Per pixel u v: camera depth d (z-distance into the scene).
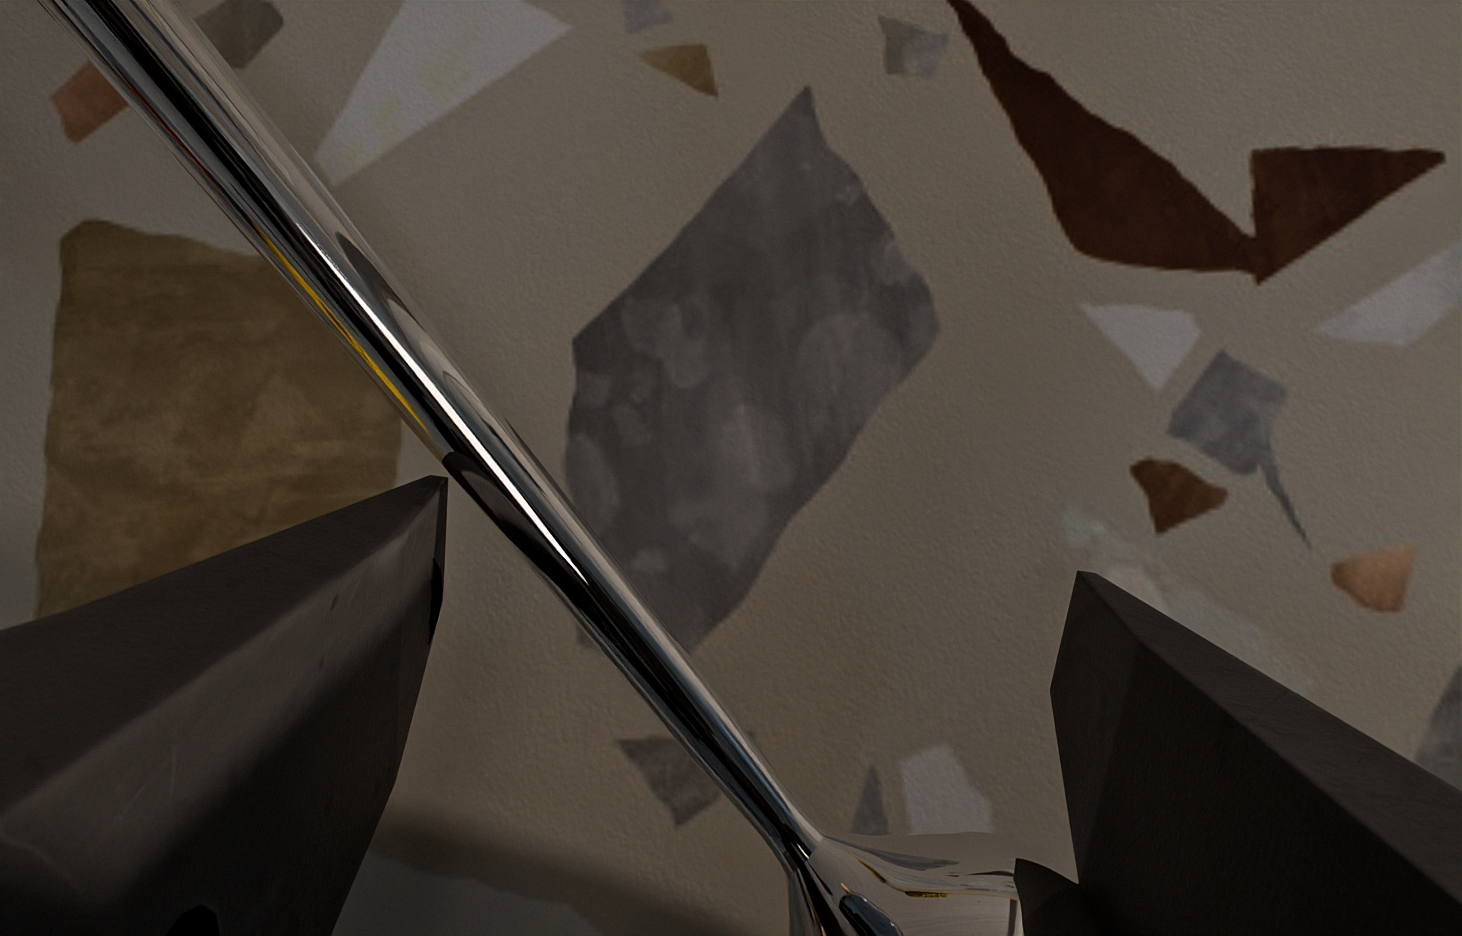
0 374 0.132
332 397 0.130
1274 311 0.127
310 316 0.131
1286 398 0.125
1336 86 0.131
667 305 0.130
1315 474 0.123
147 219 0.134
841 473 0.126
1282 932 0.074
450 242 0.132
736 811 0.120
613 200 0.132
